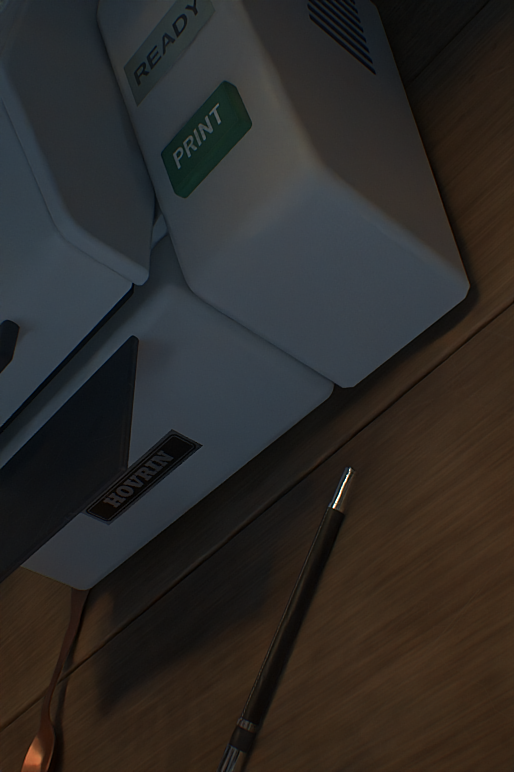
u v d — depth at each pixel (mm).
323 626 276
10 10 362
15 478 317
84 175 288
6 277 286
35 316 290
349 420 315
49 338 296
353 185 262
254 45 282
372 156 290
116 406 275
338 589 278
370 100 329
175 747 305
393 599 258
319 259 274
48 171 276
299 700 269
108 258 275
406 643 246
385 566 267
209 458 334
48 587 447
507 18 357
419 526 263
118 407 273
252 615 306
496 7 368
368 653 256
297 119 265
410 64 404
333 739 251
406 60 409
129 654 357
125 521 358
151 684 335
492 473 251
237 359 301
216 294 281
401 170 303
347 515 291
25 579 474
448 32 390
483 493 250
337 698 257
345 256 273
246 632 304
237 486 352
